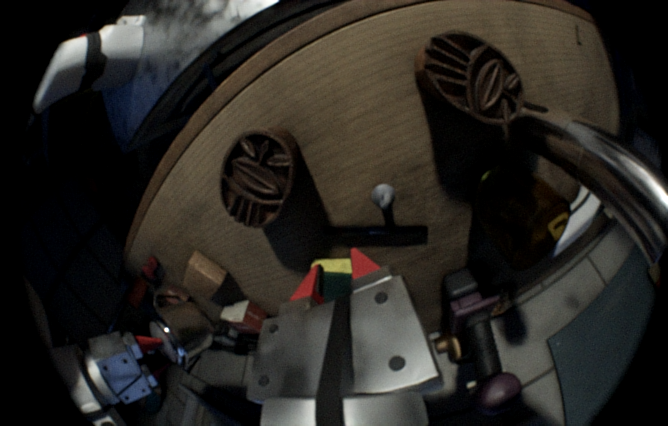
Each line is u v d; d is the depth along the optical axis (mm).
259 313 318
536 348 209
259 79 116
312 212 189
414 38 94
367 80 118
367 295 85
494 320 345
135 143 273
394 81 117
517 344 255
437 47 72
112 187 746
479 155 145
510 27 63
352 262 130
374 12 84
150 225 215
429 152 149
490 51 67
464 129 133
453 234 202
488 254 226
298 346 75
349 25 93
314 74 116
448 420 207
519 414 109
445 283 235
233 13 139
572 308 191
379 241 210
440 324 377
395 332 62
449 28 83
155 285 368
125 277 386
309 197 179
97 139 753
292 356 70
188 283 252
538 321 254
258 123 138
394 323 66
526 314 292
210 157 154
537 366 173
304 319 88
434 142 143
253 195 139
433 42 71
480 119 95
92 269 1007
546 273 285
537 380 146
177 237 225
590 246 227
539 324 246
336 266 216
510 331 293
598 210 100
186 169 160
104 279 1188
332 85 121
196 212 194
